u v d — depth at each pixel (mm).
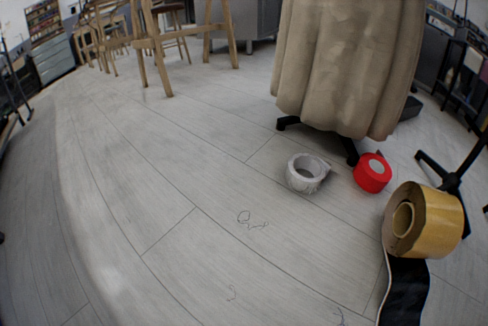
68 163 562
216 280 321
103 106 897
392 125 390
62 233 356
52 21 1577
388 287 238
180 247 370
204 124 691
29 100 1742
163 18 2755
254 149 586
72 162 565
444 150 582
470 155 258
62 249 322
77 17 2017
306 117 461
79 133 713
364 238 358
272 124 683
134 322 239
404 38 232
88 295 256
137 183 496
